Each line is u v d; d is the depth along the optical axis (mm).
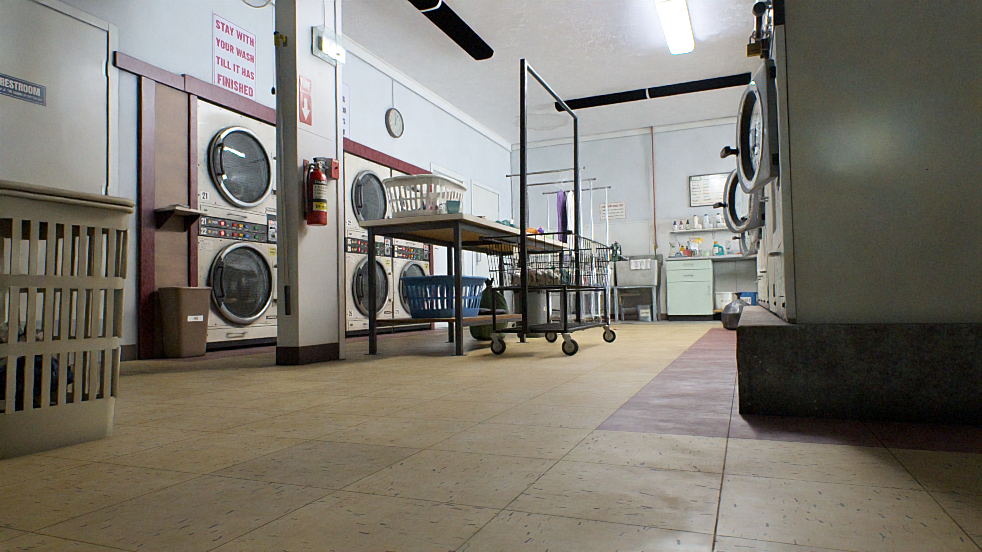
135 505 988
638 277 8780
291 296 3329
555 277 3660
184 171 4245
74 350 1445
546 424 1566
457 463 1202
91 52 3670
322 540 823
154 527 886
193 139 4300
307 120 3427
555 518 887
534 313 5347
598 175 9683
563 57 6655
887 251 1598
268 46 5063
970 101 1540
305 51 3435
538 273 3693
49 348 1396
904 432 1397
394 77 6861
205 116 4418
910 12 1595
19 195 1329
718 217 8849
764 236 3550
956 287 1540
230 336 4555
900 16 1603
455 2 5392
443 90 7605
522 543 798
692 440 1357
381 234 4047
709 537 806
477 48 6174
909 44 1593
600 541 799
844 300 1632
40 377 1410
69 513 957
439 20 5546
